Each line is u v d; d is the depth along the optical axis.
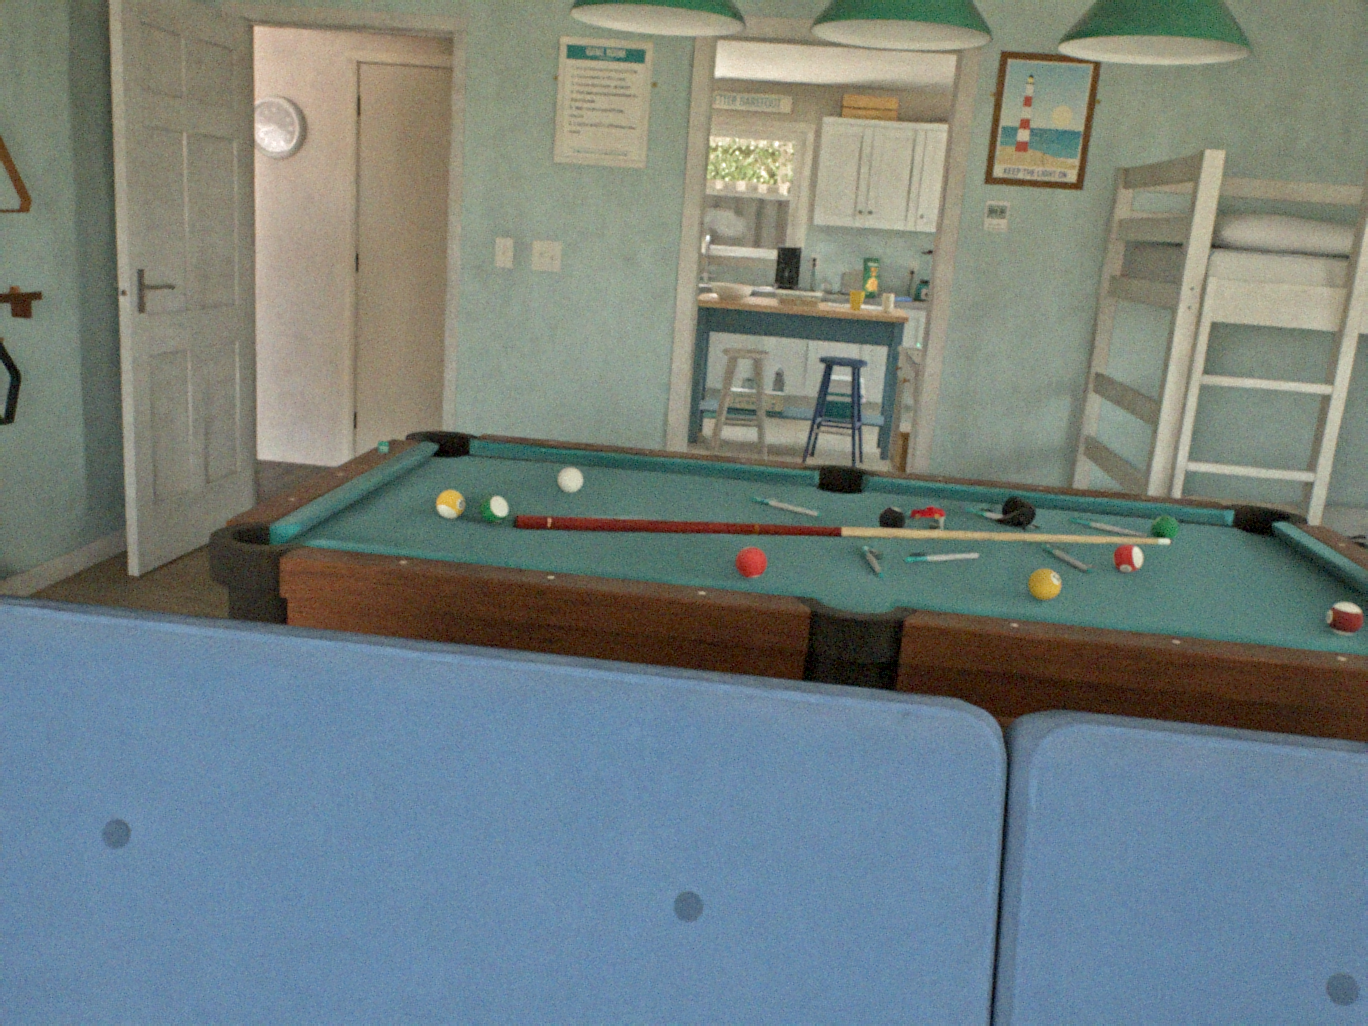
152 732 0.980
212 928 0.952
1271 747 0.926
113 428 4.489
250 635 0.998
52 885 0.967
